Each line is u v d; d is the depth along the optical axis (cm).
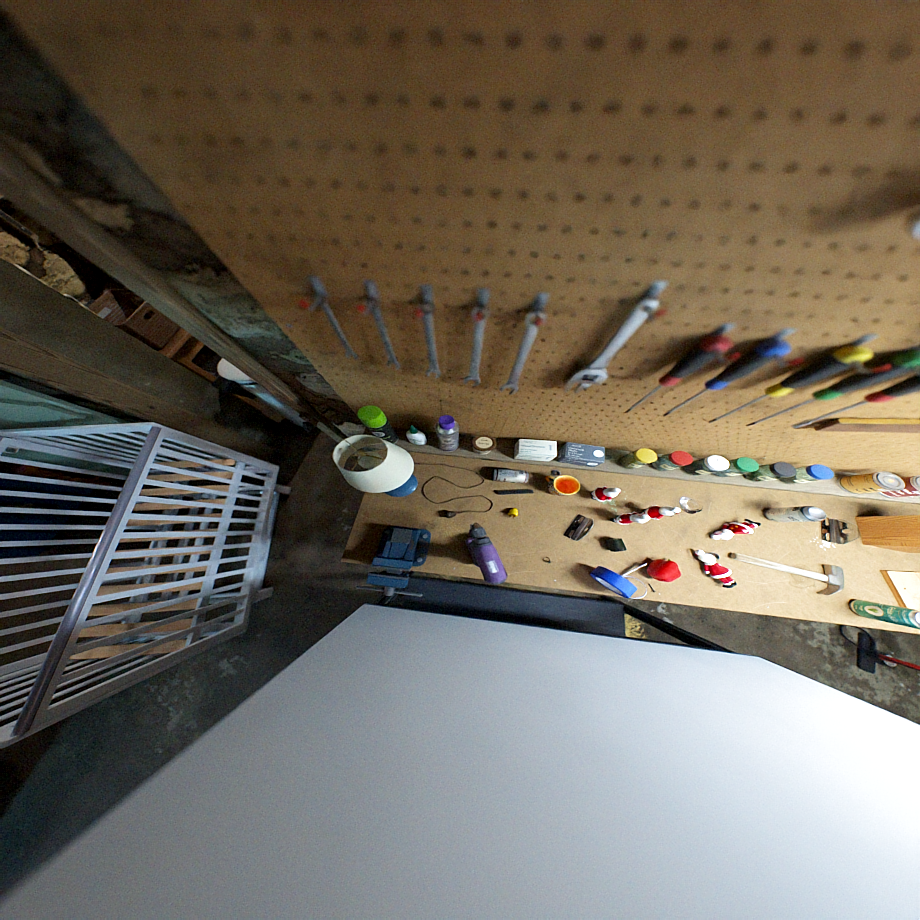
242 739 31.4
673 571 76.9
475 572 83.2
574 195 22.6
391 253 29.3
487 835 24.4
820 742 43.4
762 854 25.6
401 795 27.1
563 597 137.9
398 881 20.6
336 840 22.7
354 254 29.9
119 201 32.2
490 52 16.3
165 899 18.3
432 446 81.2
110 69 18.7
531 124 19.0
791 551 85.9
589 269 28.5
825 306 29.5
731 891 22.4
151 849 20.8
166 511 155.9
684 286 29.1
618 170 20.8
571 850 24.0
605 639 79.6
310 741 32.2
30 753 128.7
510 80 17.2
